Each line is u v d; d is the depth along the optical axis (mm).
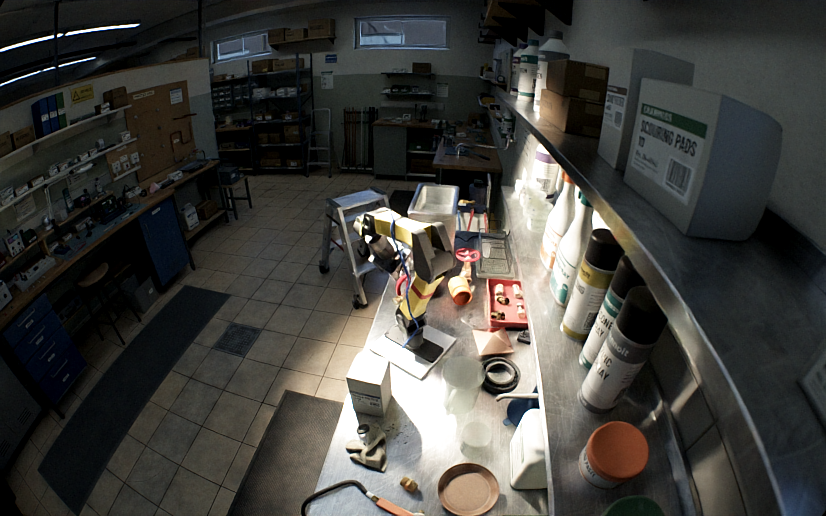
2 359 797
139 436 1306
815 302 134
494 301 1296
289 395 1799
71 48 2318
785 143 203
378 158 4934
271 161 5234
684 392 351
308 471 1388
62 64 2638
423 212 1320
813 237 169
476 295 1334
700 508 223
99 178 2033
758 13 190
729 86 287
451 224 1324
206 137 3560
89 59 3414
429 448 764
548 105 671
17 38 978
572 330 546
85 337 1841
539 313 619
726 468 217
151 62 4891
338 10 4353
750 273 173
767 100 220
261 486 1263
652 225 236
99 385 1506
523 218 990
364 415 847
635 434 329
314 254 3205
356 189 4743
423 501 633
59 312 1512
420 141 5009
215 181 3639
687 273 175
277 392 1811
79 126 1709
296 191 4668
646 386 439
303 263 3062
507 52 2536
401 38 4604
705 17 299
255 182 5040
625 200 281
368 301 2630
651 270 190
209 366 1902
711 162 189
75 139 1697
